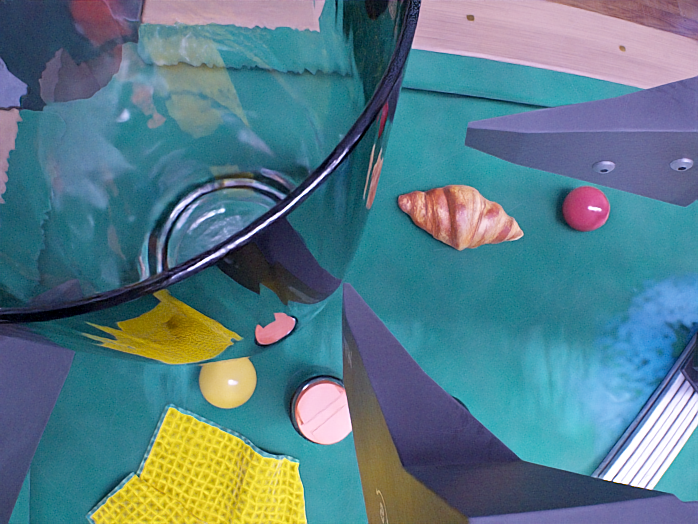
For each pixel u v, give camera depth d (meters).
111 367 0.419
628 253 0.514
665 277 0.516
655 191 0.135
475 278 0.482
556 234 0.504
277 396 0.436
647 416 0.465
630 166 0.122
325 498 0.425
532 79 0.488
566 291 0.494
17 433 0.087
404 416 0.069
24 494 0.355
